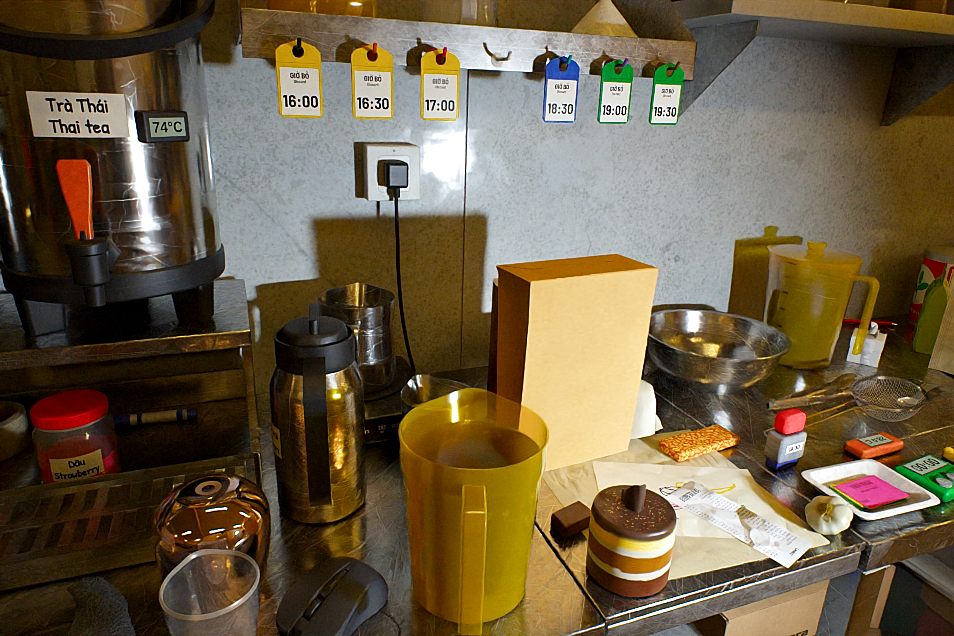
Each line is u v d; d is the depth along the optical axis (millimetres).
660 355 1103
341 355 684
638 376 854
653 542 615
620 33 882
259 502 609
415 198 1010
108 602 558
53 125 622
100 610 551
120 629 538
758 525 748
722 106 1200
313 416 627
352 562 615
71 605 602
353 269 1042
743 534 731
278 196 966
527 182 1105
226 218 949
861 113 1327
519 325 788
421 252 1075
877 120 1349
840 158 1345
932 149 1434
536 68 788
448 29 736
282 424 691
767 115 1243
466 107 1027
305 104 686
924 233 1513
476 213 1089
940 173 1468
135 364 967
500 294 799
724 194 1265
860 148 1357
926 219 1500
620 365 832
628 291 795
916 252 1523
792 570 694
